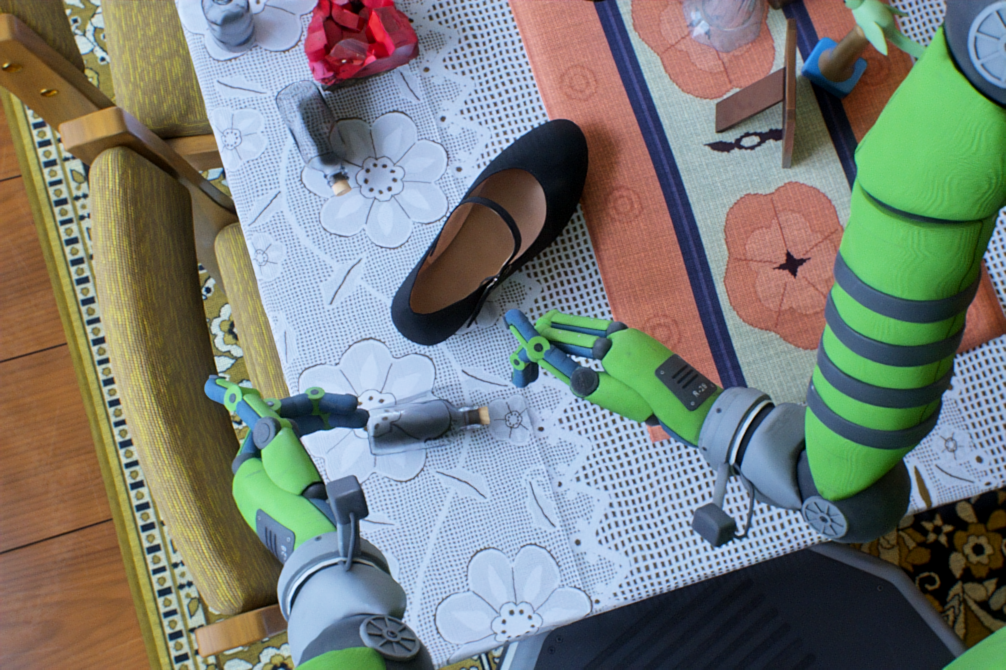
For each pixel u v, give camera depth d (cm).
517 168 114.6
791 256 119.3
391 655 69.6
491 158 119.2
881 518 89.7
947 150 69.9
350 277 116.2
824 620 161.4
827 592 162.1
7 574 181.6
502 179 117.8
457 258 114.6
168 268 119.6
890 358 80.0
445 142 119.2
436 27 121.2
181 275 122.8
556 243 118.3
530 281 117.3
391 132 119.0
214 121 118.0
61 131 114.8
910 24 124.6
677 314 117.5
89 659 180.2
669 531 114.0
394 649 70.1
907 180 72.5
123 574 182.6
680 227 119.0
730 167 120.5
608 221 118.7
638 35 122.3
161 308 115.9
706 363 116.8
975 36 65.0
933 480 116.5
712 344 117.2
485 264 114.9
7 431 185.1
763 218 119.8
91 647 180.5
